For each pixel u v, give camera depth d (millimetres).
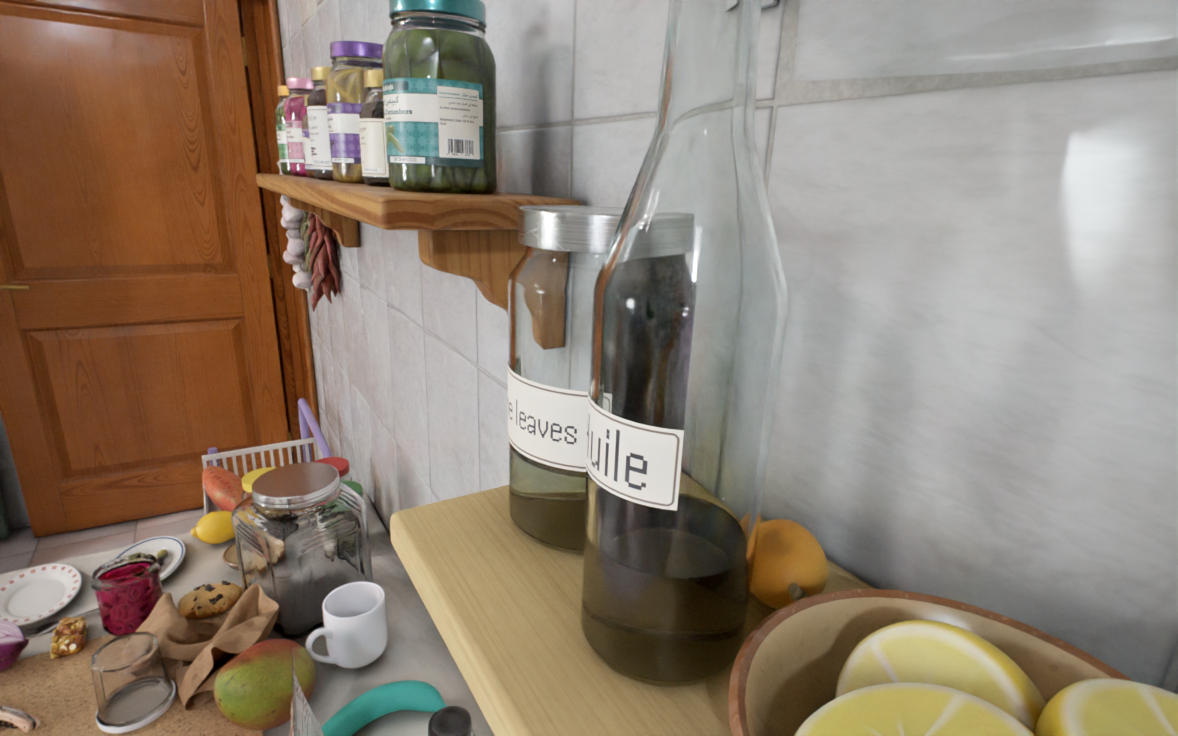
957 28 231
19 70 2083
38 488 2432
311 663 814
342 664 877
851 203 277
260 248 2575
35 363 2328
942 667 172
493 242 466
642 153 399
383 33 845
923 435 262
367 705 793
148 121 2286
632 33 392
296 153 901
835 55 274
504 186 581
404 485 1081
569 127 471
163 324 2492
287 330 2752
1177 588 197
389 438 1134
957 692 154
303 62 1387
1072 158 206
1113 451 206
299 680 776
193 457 2680
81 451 2470
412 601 1044
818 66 282
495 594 269
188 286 2489
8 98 2089
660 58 373
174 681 859
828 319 295
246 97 2408
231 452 1684
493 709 218
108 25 2162
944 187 242
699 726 208
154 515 2661
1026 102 215
